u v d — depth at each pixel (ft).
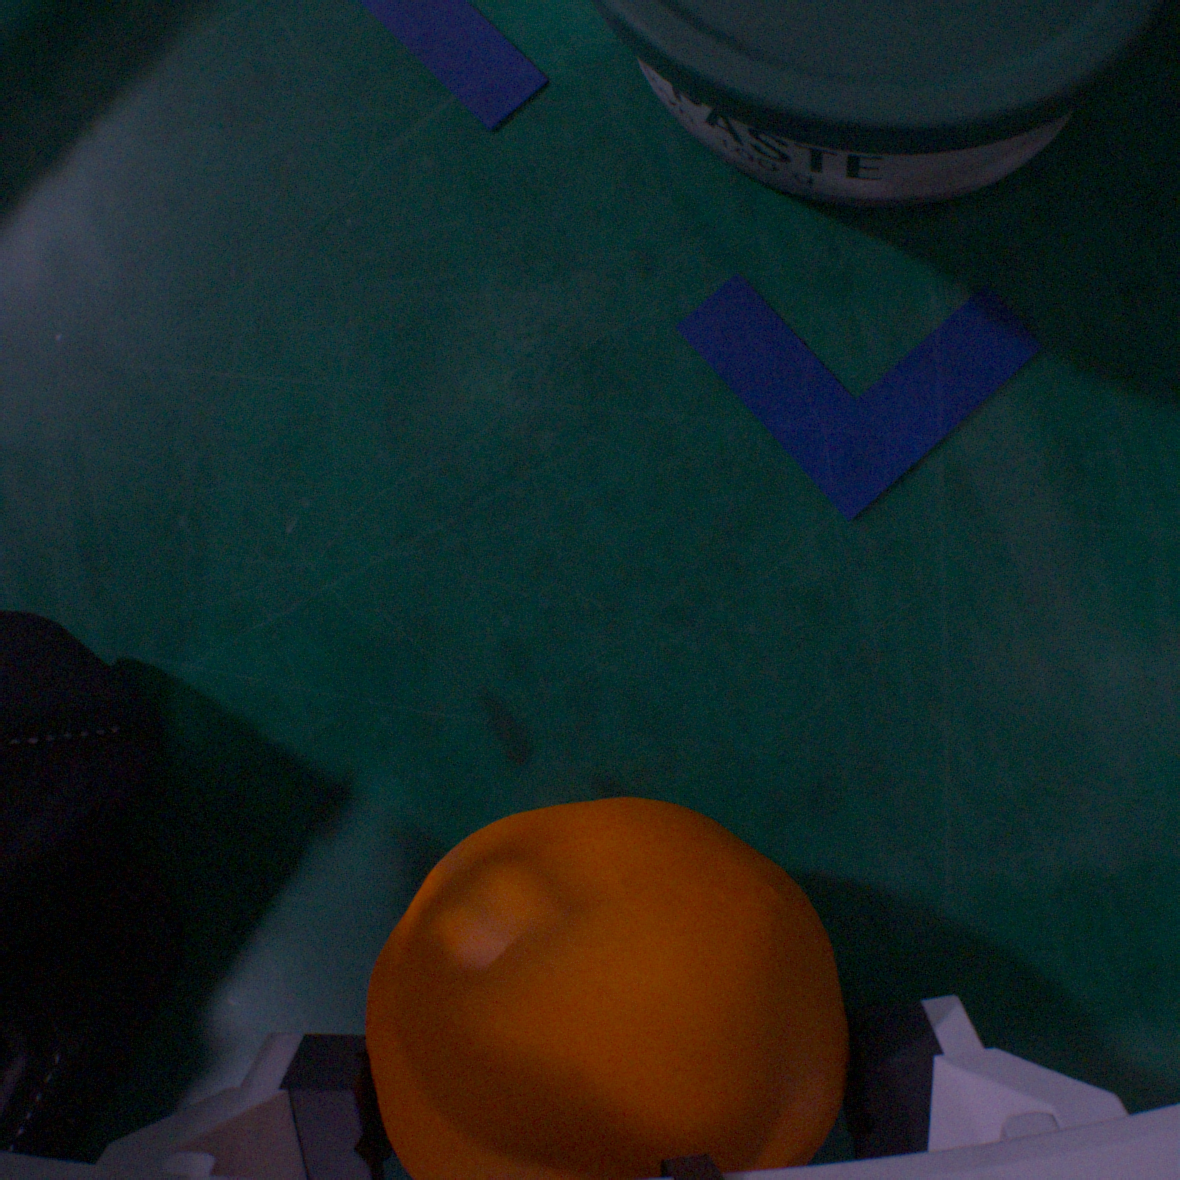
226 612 0.621
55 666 0.540
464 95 0.606
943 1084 0.439
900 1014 0.481
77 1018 0.538
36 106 0.655
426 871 0.599
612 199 0.594
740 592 0.578
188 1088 0.619
